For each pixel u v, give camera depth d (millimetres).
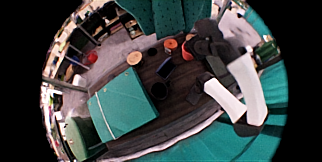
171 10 305
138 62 444
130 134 459
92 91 506
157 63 502
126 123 384
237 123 187
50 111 1111
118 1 156
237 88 1096
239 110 199
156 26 408
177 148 863
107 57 1309
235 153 337
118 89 405
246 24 1391
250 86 120
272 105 239
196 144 740
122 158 1080
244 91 145
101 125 387
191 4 268
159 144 1100
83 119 511
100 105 401
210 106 1128
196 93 461
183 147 808
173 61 499
